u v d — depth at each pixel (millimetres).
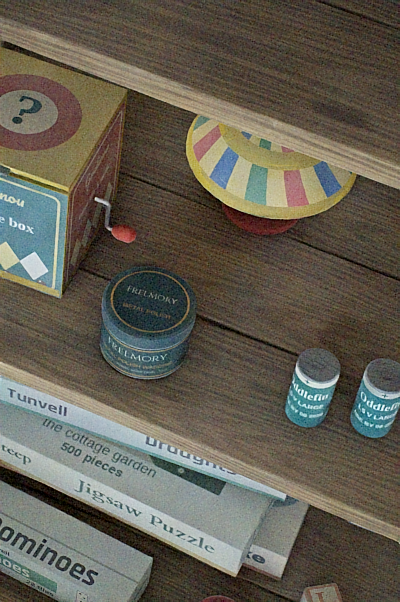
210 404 1145
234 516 1395
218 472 1411
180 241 1251
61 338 1169
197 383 1156
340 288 1238
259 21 916
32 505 1429
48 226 1135
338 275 1247
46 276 1180
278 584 1460
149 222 1261
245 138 1192
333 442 1135
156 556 1464
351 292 1236
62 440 1427
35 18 893
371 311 1226
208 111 876
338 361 1112
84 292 1202
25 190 1114
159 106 1355
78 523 1423
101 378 1148
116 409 1132
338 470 1119
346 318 1217
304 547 1491
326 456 1126
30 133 1129
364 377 1109
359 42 914
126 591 1382
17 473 1507
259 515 1399
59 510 1429
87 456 1419
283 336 1197
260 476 1117
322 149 862
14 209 1134
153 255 1237
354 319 1218
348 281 1244
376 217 1296
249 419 1140
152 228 1257
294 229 1275
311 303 1223
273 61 893
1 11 893
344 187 1214
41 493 1499
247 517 1396
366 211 1300
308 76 888
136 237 1248
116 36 891
